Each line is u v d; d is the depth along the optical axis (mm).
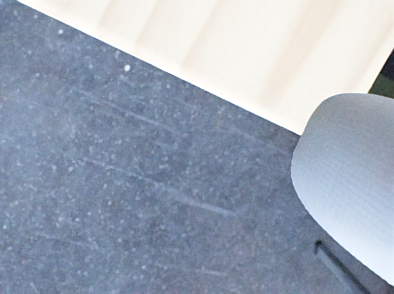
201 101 1575
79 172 1471
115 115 1465
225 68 374
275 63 392
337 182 129
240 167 1721
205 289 1820
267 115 406
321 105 136
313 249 2003
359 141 127
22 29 1284
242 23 369
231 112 1637
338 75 423
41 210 1455
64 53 1348
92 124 1443
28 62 1315
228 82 379
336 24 406
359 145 127
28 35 1295
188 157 1618
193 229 1714
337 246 2060
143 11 334
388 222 123
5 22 1262
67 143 1428
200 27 355
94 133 1454
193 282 1786
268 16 376
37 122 1373
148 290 1710
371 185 125
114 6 324
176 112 1549
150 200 1605
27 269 1493
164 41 346
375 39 429
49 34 1316
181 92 1536
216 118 1619
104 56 1398
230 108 1630
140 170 1556
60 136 1413
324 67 414
